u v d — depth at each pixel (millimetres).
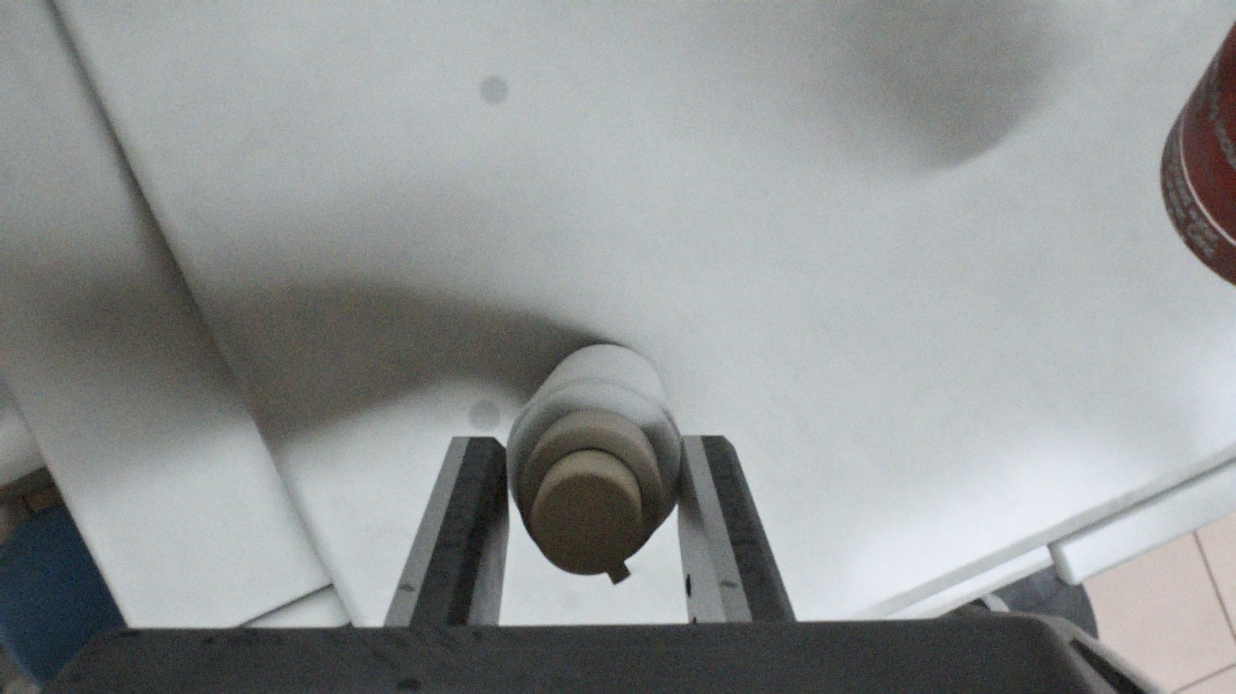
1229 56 121
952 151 223
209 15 220
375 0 220
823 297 226
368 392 227
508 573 231
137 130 222
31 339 250
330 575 233
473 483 123
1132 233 224
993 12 220
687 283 225
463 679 71
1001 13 220
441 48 221
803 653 74
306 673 71
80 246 248
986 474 229
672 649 75
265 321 226
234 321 226
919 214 224
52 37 244
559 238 224
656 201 224
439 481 124
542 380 227
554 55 221
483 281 225
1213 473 231
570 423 132
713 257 225
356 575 231
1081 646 629
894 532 230
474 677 71
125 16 220
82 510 254
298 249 225
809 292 225
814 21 220
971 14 220
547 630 77
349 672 72
